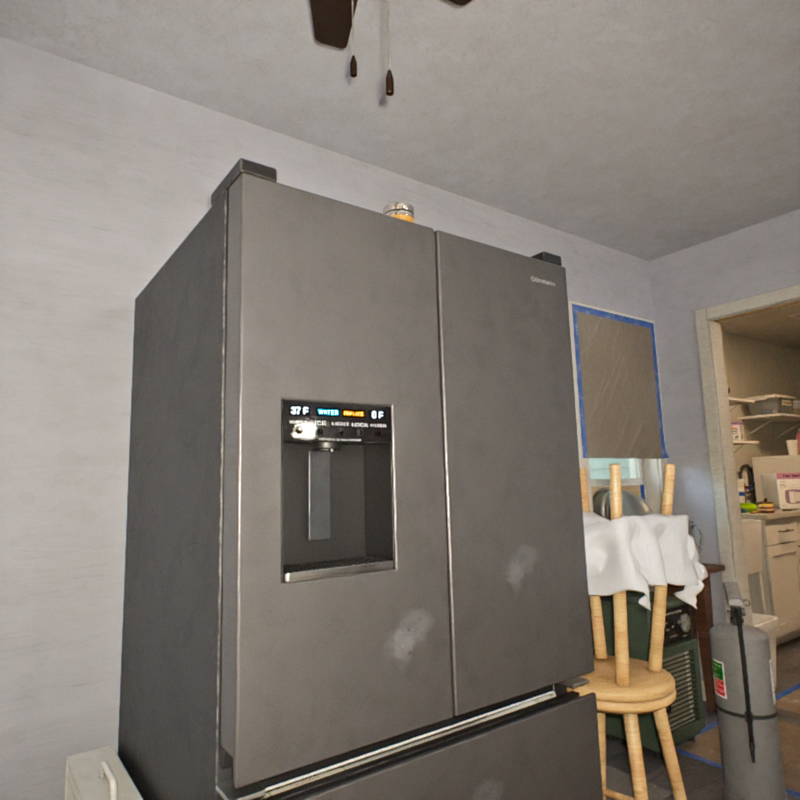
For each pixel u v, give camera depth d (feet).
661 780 7.676
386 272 4.076
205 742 3.445
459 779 3.871
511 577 4.382
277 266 3.592
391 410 3.957
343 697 3.469
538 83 6.464
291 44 5.793
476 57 6.042
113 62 5.966
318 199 3.830
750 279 10.251
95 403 5.639
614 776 7.795
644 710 5.004
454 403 4.281
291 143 7.305
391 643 3.708
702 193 9.076
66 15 5.365
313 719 3.344
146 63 5.993
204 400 3.853
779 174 8.570
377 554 3.961
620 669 5.114
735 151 7.930
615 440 10.270
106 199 5.944
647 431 10.878
